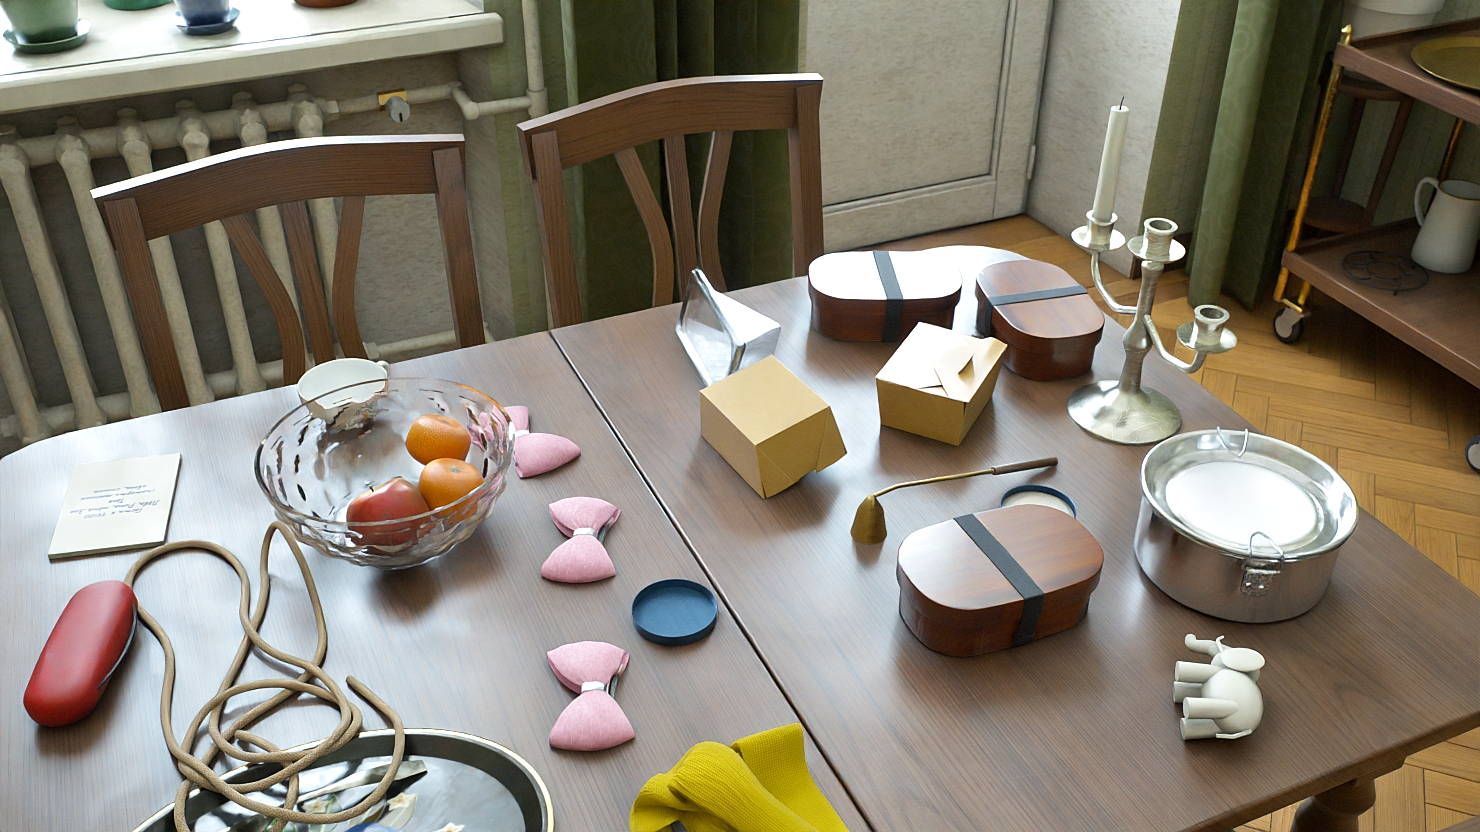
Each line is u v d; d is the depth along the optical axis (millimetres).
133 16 2336
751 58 2361
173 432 1499
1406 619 1269
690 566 1322
